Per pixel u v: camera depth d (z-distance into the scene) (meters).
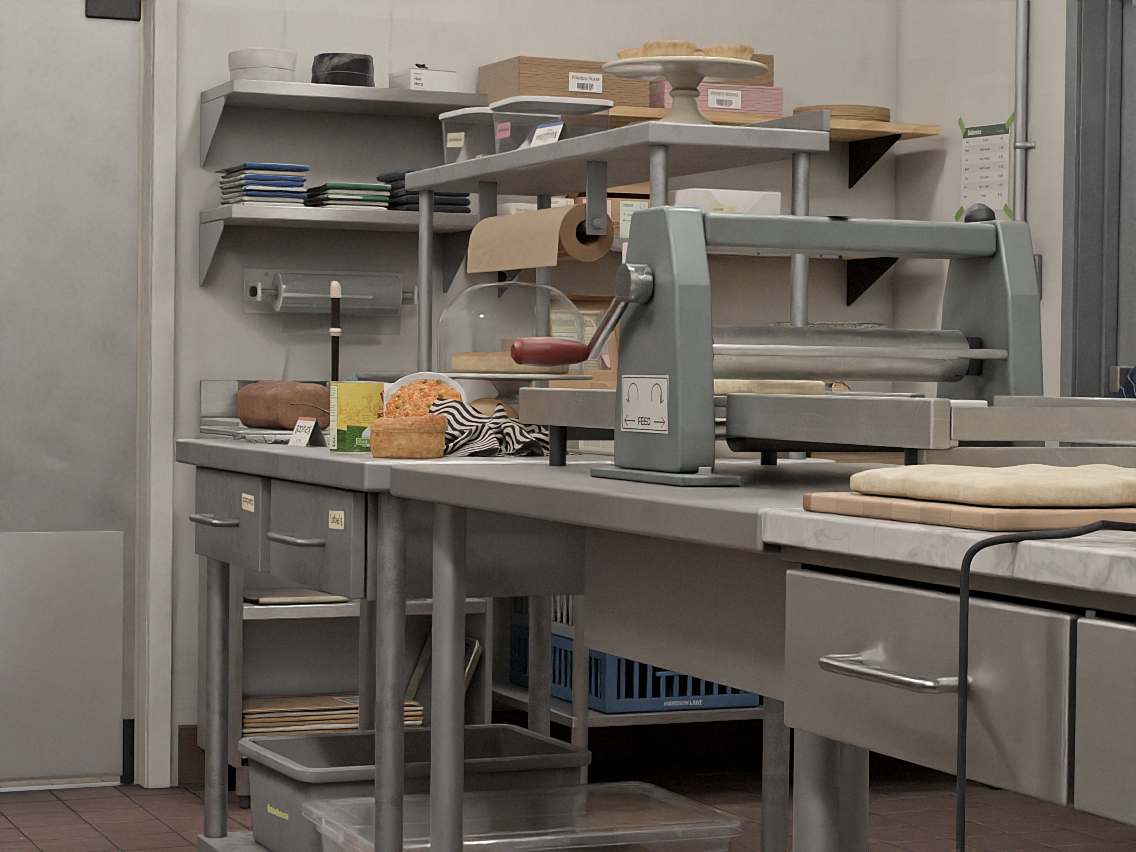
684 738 6.437
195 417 5.907
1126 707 1.651
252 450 3.624
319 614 5.662
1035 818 5.630
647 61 3.388
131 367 5.908
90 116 5.854
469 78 6.164
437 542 3.001
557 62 5.952
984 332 2.770
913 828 5.482
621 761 6.358
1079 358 5.872
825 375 2.697
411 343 6.121
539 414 3.045
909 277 6.588
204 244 5.853
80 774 5.882
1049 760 1.734
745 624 2.321
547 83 5.942
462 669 3.010
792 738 6.567
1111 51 5.870
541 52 6.240
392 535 3.200
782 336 2.668
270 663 5.964
